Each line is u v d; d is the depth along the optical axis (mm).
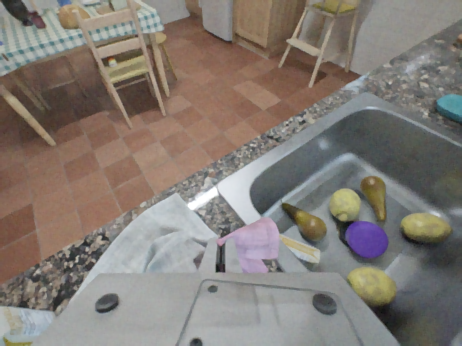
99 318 56
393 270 506
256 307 58
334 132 585
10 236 1360
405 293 455
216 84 2328
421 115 560
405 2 1773
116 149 1790
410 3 1752
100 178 1612
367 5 1987
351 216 540
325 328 51
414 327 357
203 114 2023
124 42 1468
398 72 689
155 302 61
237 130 1869
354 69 2348
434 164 543
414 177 594
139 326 53
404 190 620
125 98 2239
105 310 57
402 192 622
